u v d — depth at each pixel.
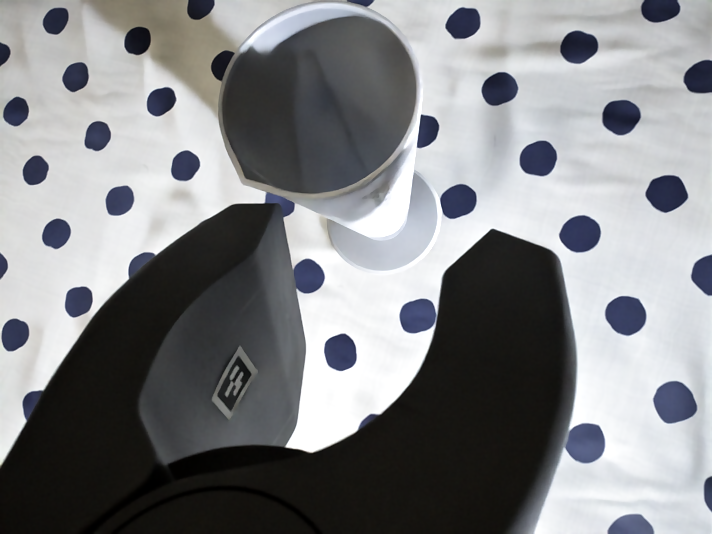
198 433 0.120
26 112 0.315
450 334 0.101
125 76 0.307
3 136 0.316
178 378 0.109
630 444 0.233
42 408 0.093
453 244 0.259
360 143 0.220
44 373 0.288
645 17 0.259
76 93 0.311
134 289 0.114
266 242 0.135
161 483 0.087
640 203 0.247
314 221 0.274
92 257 0.294
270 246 0.139
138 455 0.086
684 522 0.225
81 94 0.310
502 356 0.097
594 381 0.239
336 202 0.149
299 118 0.189
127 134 0.301
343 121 0.204
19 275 0.300
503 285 0.114
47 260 0.298
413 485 0.080
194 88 0.298
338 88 0.185
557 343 0.100
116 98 0.306
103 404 0.093
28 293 0.297
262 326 0.138
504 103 0.265
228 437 0.137
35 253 0.300
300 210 0.276
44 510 0.080
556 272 0.120
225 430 0.134
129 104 0.304
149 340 0.102
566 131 0.258
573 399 0.092
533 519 0.077
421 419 0.087
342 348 0.262
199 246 0.128
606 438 0.235
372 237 0.262
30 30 0.324
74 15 0.319
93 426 0.090
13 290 0.299
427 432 0.085
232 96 0.155
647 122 0.252
